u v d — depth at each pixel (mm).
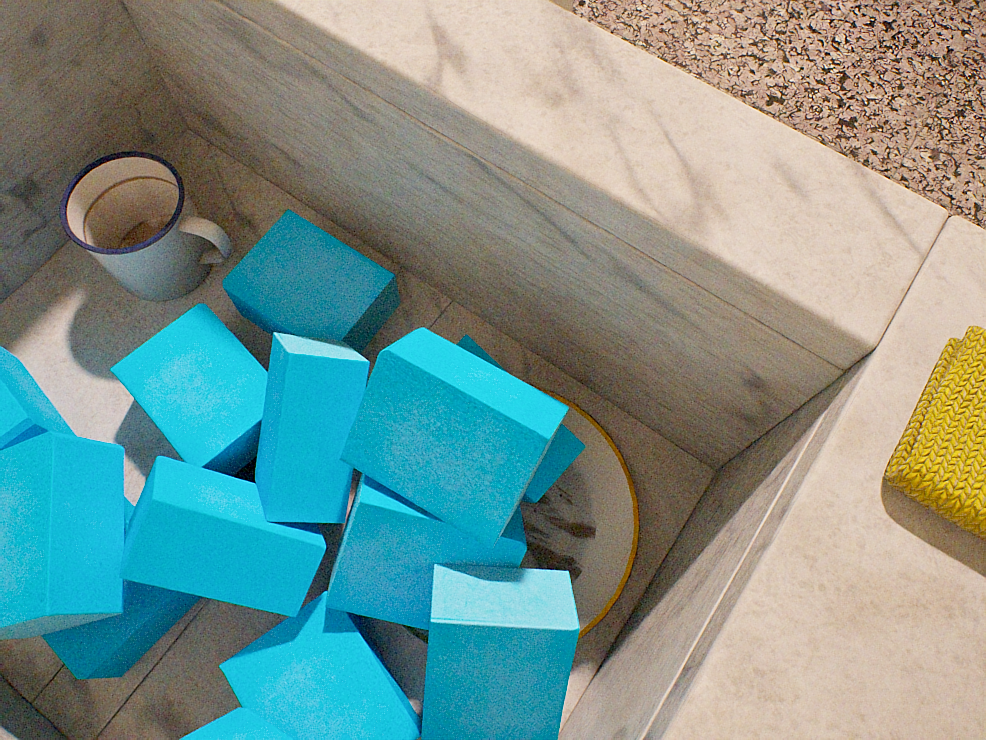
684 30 1554
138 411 535
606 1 1583
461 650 383
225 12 433
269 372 475
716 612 299
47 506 388
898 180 1417
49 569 376
